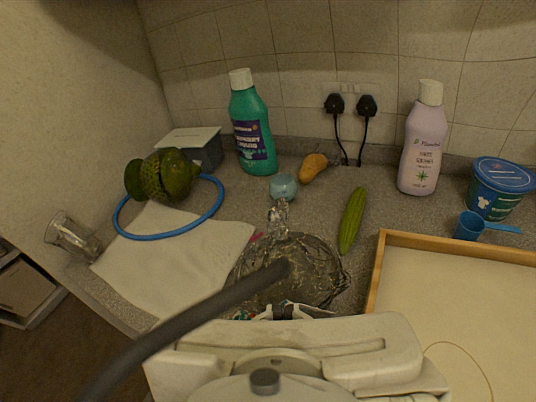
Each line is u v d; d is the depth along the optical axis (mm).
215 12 557
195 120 834
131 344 52
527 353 239
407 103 528
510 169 401
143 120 763
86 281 494
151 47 705
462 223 424
